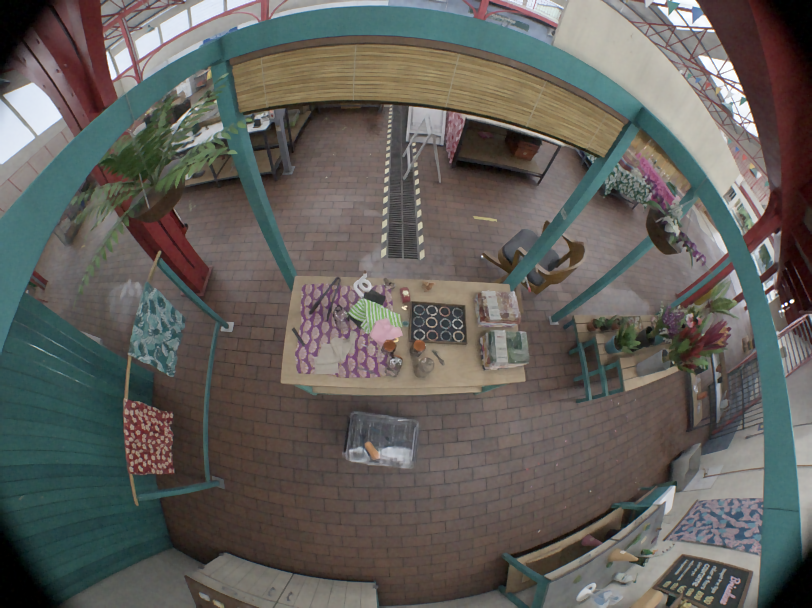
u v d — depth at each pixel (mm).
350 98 692
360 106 3980
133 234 1246
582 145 809
